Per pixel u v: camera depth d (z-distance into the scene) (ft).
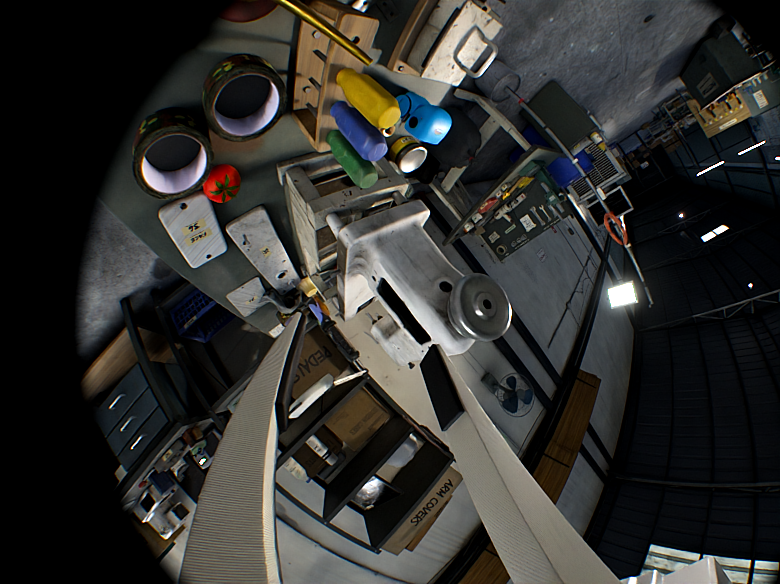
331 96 0.387
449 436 0.207
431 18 0.354
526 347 8.272
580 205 19.844
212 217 0.527
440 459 3.999
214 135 0.277
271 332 2.162
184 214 0.362
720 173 19.223
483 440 0.174
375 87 0.344
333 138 0.528
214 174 0.370
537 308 9.384
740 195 16.245
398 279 0.955
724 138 12.051
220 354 2.702
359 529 3.302
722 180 19.895
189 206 0.366
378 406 3.455
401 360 1.951
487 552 4.247
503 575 3.658
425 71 0.582
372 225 0.892
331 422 2.931
